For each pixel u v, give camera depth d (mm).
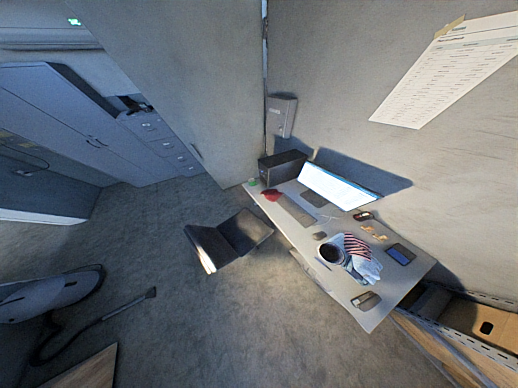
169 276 1205
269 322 953
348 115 620
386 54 421
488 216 442
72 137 1281
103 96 1365
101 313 1040
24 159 1499
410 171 548
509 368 396
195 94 824
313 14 512
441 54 345
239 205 1787
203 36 638
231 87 882
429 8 324
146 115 1298
